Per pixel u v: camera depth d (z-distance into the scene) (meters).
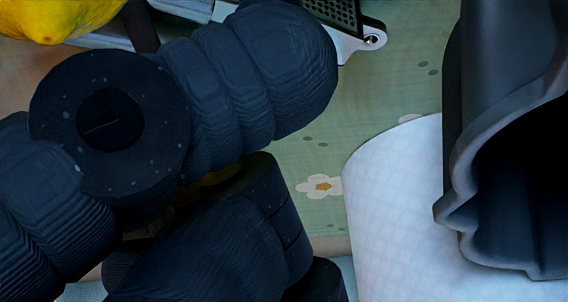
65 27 0.175
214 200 0.098
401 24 0.321
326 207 0.490
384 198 0.393
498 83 0.216
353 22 0.285
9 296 0.077
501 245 0.321
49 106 0.079
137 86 0.082
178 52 0.085
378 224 0.394
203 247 0.088
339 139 0.408
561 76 0.188
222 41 0.086
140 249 0.144
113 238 0.083
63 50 0.319
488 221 0.318
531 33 0.211
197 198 0.099
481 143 0.217
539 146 0.358
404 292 0.372
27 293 0.078
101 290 0.599
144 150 0.080
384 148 0.400
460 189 0.245
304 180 0.450
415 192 0.382
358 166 0.415
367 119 0.392
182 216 0.095
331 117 0.386
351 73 0.351
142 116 0.080
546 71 0.194
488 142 0.331
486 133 0.212
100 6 0.183
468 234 0.283
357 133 0.404
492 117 0.209
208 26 0.088
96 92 0.080
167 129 0.081
